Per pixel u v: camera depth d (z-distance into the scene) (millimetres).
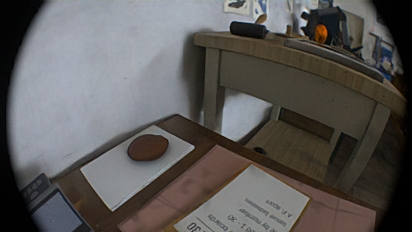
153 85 508
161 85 531
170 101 585
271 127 1278
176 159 401
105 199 286
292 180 358
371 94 267
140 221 267
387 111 260
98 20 304
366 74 289
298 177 366
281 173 379
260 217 278
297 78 415
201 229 261
